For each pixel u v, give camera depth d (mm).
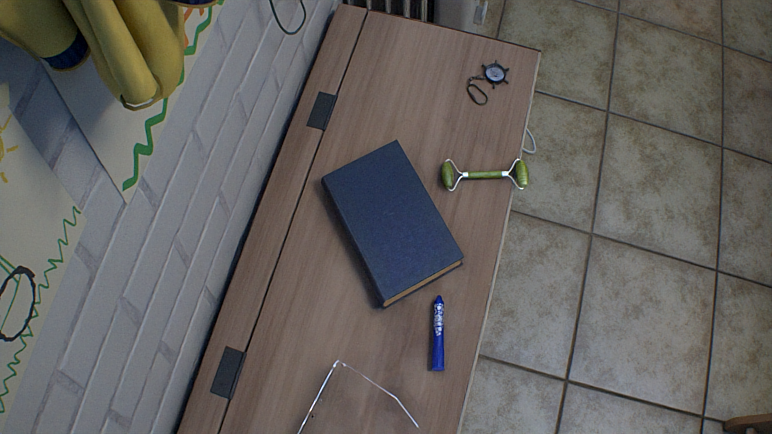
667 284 1537
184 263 953
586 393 1444
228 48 944
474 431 1425
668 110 1741
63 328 680
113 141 703
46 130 587
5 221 551
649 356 1468
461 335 1048
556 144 1710
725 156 1674
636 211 1621
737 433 1368
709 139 1698
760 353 1448
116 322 794
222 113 972
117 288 779
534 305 1536
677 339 1479
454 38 1291
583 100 1763
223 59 936
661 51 1825
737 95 1755
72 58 502
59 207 630
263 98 1117
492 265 1094
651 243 1583
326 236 1129
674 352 1467
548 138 1718
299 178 1178
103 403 794
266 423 1004
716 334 1477
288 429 999
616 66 1807
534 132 1728
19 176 559
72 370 710
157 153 808
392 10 1532
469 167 1171
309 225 1139
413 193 1120
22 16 442
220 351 1055
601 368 1465
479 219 1129
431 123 1212
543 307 1533
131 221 781
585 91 1775
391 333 1055
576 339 1496
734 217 1600
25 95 548
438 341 1027
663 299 1522
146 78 473
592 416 1422
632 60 1815
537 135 1723
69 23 478
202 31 845
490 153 1180
